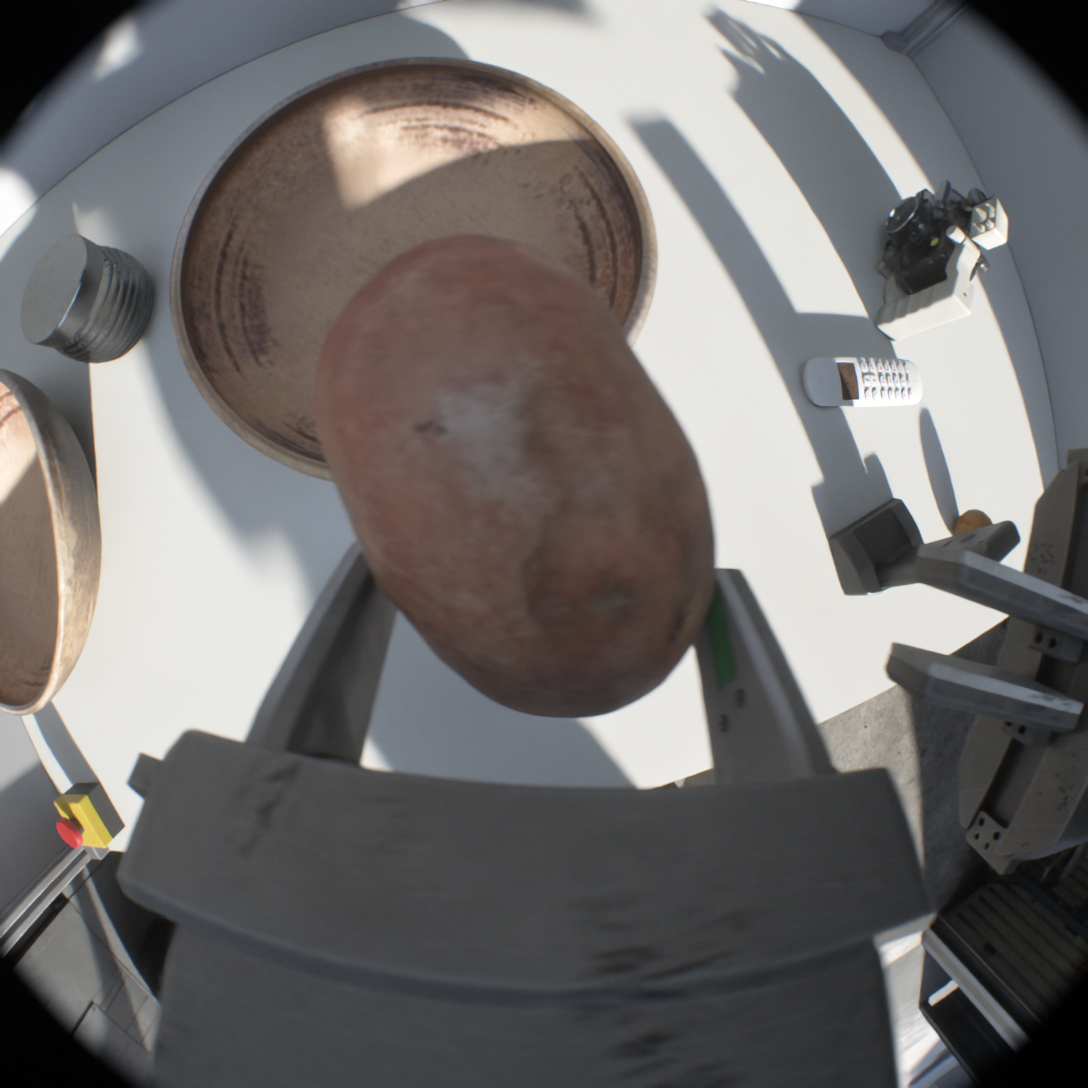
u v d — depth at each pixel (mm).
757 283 380
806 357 393
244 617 378
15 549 324
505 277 64
